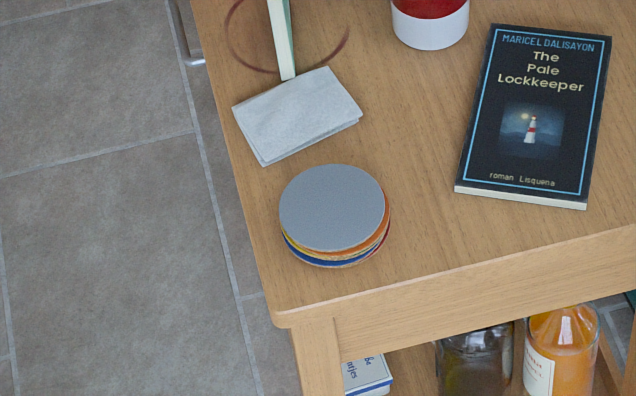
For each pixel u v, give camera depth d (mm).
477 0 1382
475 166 1247
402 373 1723
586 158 1241
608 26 1348
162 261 2085
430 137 1285
